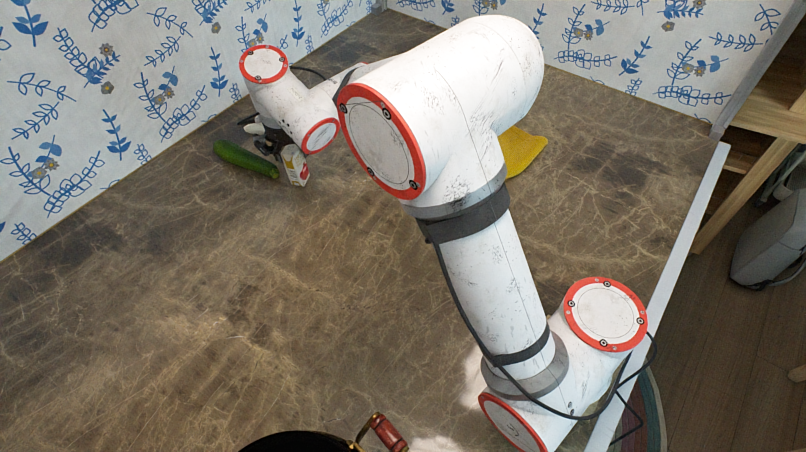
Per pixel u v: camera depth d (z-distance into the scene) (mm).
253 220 1014
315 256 953
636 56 1193
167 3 990
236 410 763
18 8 782
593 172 1094
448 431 739
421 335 842
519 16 1315
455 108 370
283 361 814
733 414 1607
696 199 1042
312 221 1010
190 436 738
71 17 854
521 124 1204
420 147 355
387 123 363
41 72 855
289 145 1010
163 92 1079
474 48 391
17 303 891
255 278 921
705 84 1138
